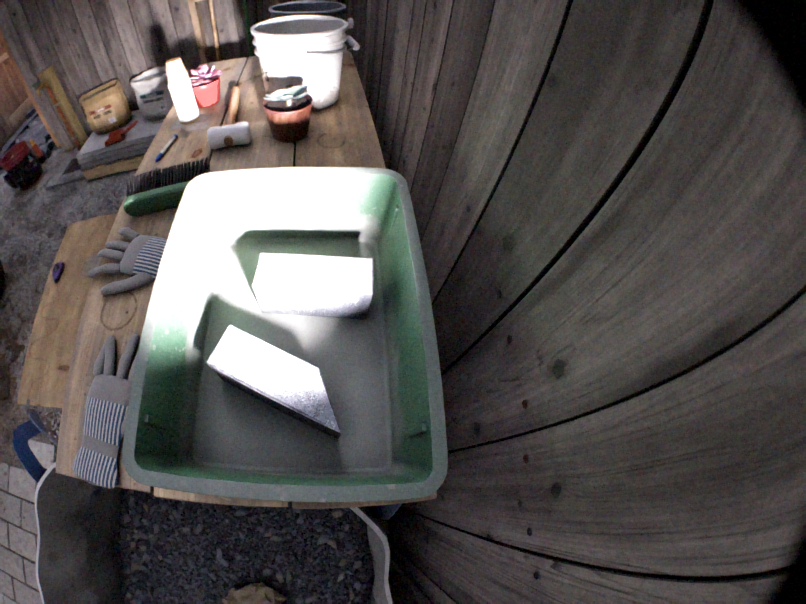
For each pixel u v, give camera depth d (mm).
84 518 696
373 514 673
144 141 1742
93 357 503
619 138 145
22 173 1830
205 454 433
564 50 165
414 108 612
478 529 382
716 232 81
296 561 816
